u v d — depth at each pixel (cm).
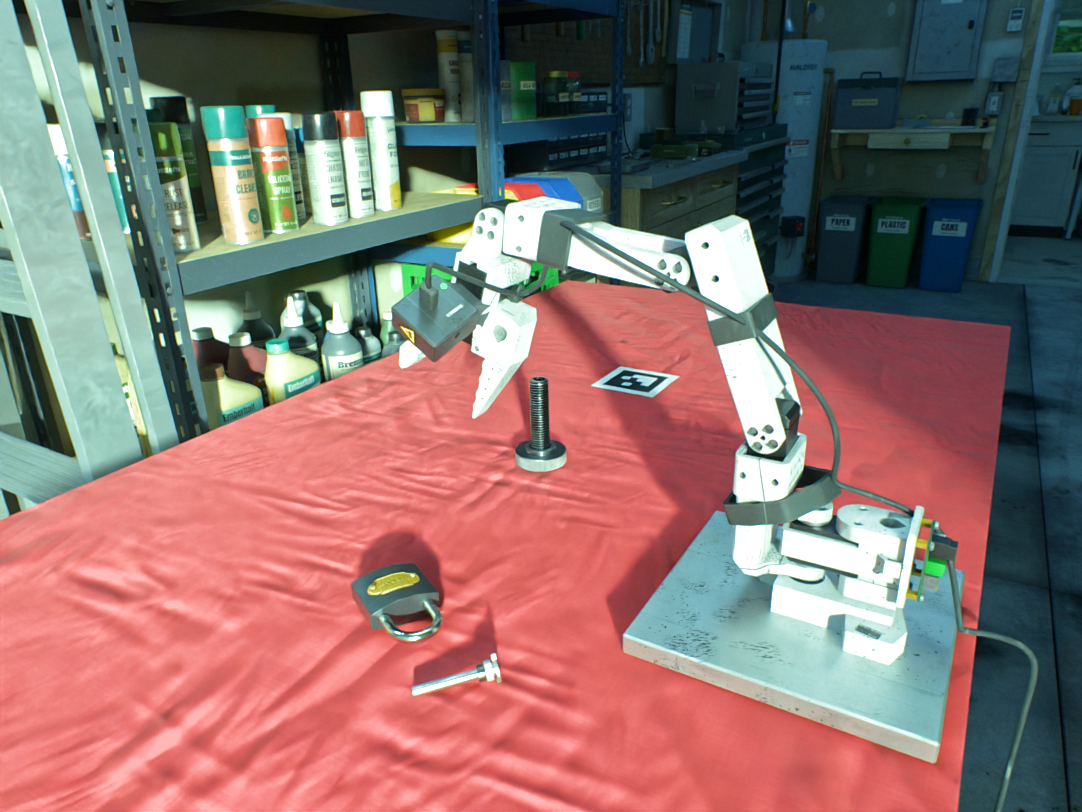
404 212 160.8
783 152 429.8
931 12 442.3
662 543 62.8
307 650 51.7
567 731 44.5
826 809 39.3
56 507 71.3
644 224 259.2
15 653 52.3
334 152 143.3
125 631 54.2
